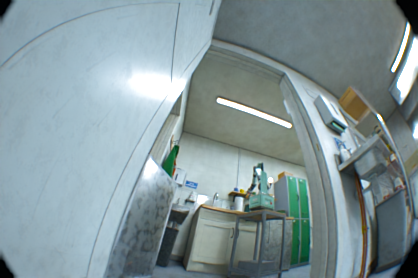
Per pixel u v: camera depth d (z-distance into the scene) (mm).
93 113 174
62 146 122
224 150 3139
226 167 2888
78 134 150
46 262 52
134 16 170
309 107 1033
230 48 1467
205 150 3036
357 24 714
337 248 328
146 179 843
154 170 930
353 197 537
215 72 2048
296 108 1069
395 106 1057
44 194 89
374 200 528
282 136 2733
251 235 1625
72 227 136
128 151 332
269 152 3198
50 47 63
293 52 1510
